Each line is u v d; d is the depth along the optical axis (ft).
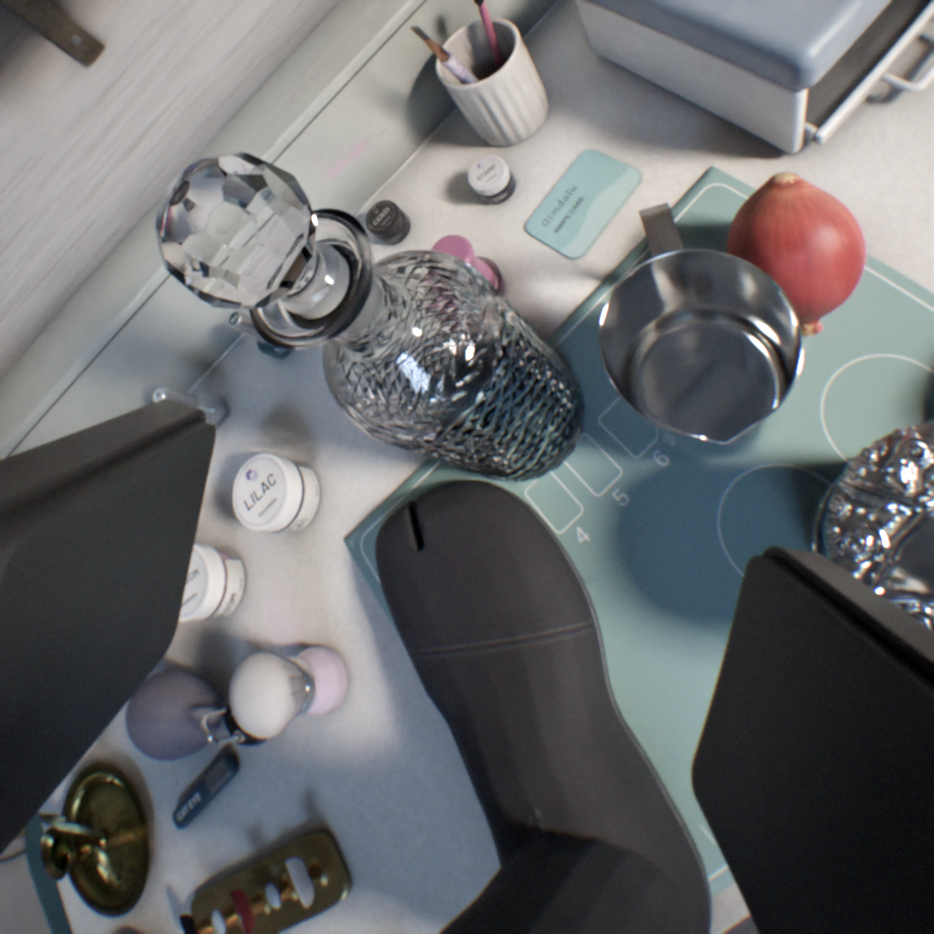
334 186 1.712
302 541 1.419
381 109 1.643
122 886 1.213
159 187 1.712
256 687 1.043
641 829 0.709
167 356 1.738
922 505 0.612
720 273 0.951
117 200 1.663
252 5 1.554
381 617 1.233
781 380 1.021
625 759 0.803
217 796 1.220
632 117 1.453
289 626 1.333
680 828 0.757
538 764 0.785
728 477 1.010
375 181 1.787
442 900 0.911
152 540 0.188
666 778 0.845
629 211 1.350
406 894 0.944
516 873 0.610
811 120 1.163
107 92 1.481
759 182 1.213
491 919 0.499
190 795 1.228
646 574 1.011
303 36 1.684
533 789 0.765
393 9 1.513
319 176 1.661
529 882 0.577
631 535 1.054
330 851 1.031
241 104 1.703
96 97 1.473
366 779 1.088
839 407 0.959
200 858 1.165
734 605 0.916
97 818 1.324
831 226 0.902
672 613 0.960
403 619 1.082
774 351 1.039
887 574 0.606
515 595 0.978
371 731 1.130
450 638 0.990
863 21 0.948
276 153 1.541
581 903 0.541
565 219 1.424
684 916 0.615
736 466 1.011
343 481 1.436
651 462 1.092
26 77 1.357
